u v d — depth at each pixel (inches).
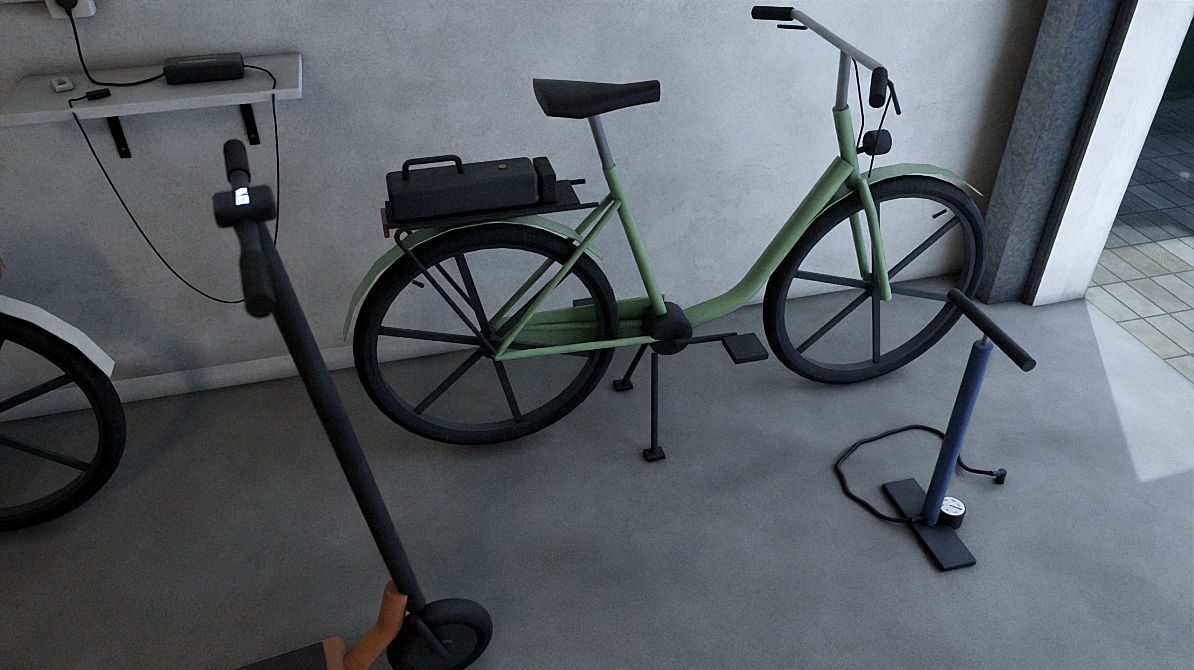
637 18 89.86
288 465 91.97
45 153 82.77
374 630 66.53
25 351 93.56
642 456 92.91
